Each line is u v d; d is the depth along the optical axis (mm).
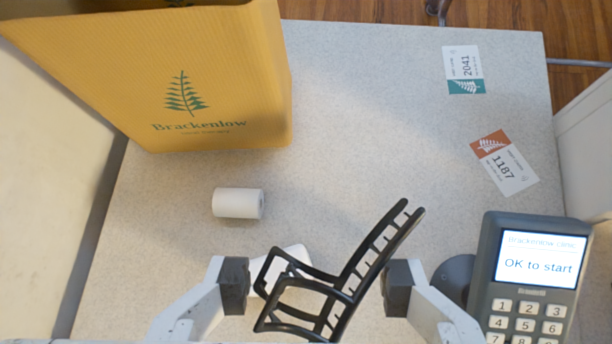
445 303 125
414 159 488
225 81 350
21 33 279
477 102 512
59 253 449
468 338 112
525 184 468
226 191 450
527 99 510
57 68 321
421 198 470
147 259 462
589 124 424
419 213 138
